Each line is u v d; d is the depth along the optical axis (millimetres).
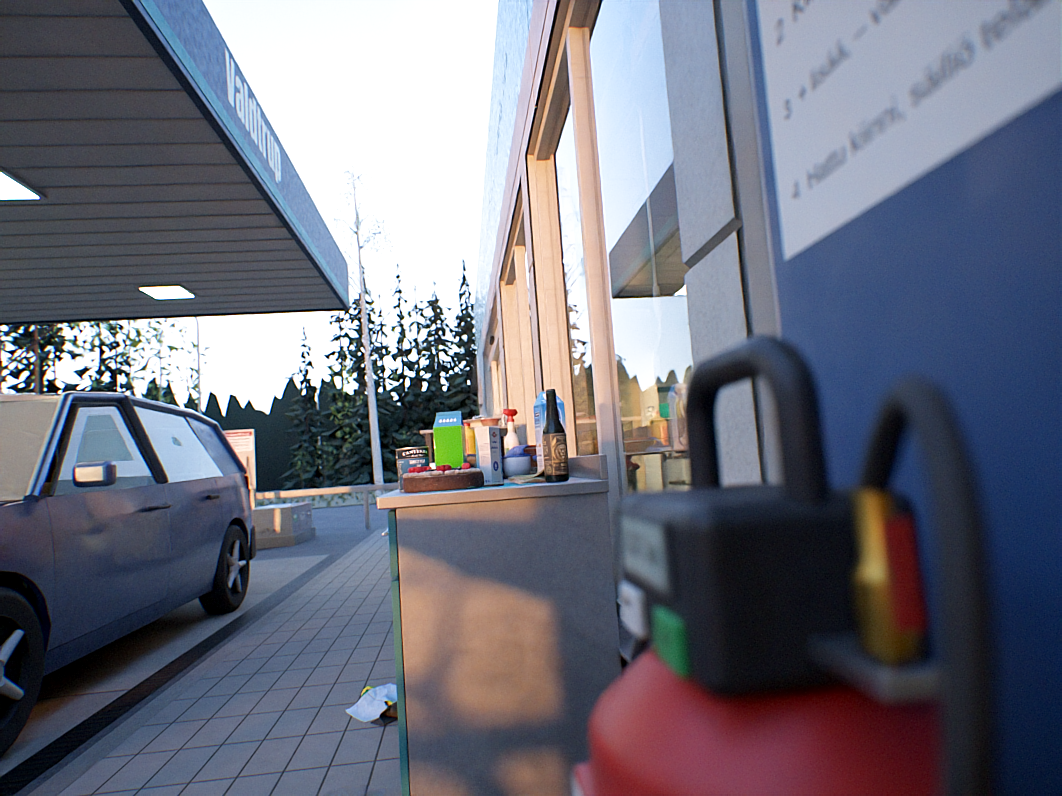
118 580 3085
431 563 1507
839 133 474
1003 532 352
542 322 2921
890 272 429
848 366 481
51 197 4845
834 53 474
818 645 276
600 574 1545
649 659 356
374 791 1873
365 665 3110
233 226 5636
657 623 327
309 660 3262
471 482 1570
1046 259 317
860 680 247
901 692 232
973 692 159
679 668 297
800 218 532
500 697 1495
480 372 9627
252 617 4385
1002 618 356
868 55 437
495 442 1727
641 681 343
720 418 947
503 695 1496
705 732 293
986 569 165
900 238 417
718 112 890
